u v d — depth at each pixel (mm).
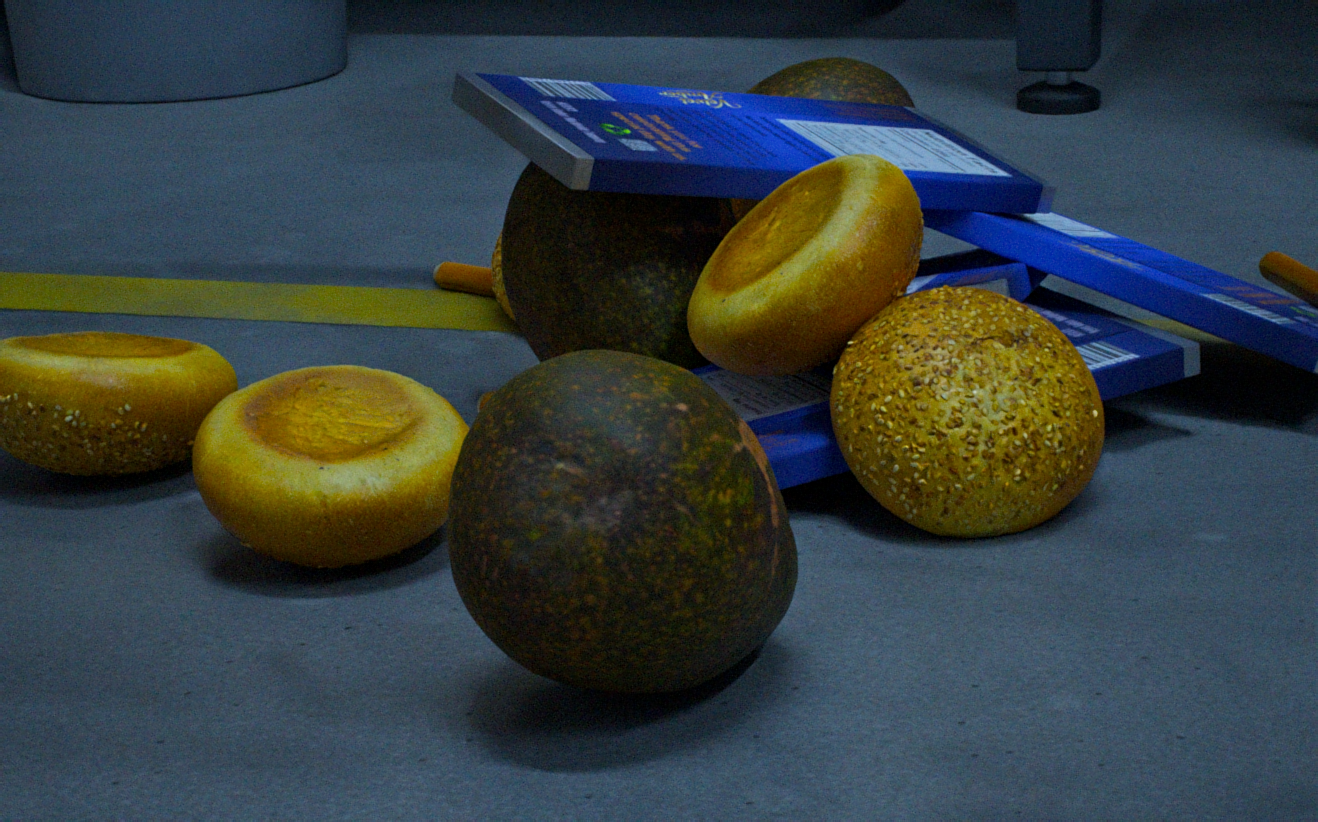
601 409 523
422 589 640
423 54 1465
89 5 1327
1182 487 691
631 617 523
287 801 525
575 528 517
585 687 554
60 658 605
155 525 695
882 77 876
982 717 552
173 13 1325
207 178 1147
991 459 646
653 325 741
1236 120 1182
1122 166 1094
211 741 556
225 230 1043
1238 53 1358
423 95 1333
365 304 916
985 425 647
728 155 731
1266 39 1399
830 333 674
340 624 619
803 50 1425
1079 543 653
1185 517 668
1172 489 690
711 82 1337
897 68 1356
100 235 1043
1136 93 1258
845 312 671
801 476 673
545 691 575
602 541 518
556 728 555
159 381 708
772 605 554
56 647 612
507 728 556
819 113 805
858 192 683
